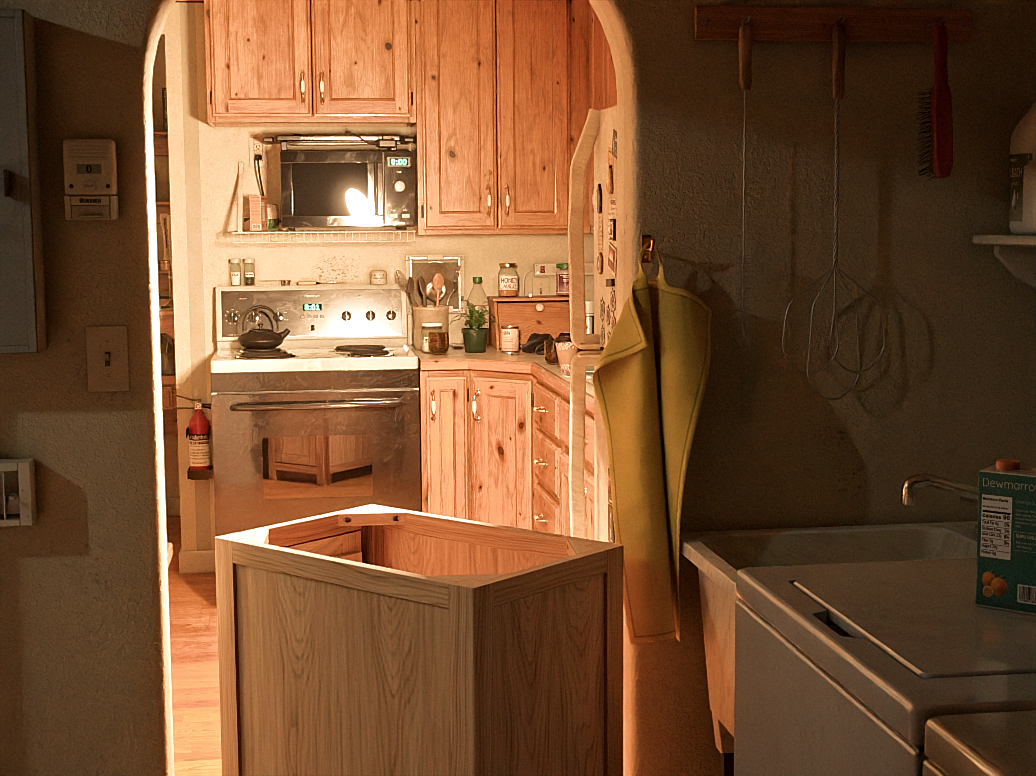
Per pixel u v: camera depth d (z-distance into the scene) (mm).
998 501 2012
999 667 1772
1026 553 1995
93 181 2586
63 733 2719
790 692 2054
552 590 2531
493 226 5964
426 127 5879
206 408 6202
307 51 5784
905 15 2779
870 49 2794
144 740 2741
